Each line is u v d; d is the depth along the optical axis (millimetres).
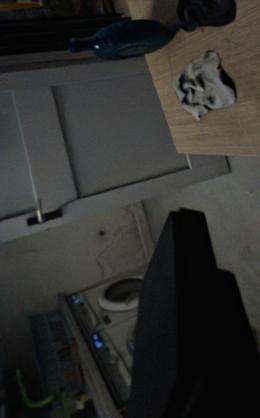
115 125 1627
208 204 2083
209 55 441
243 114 404
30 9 2788
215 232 2072
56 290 2634
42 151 1459
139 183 1602
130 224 3003
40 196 1420
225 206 1926
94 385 1697
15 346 2429
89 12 3000
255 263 1779
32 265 2630
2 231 1340
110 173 1571
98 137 1582
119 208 3014
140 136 1667
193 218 69
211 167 1775
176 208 2487
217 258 2108
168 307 51
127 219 3008
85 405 1717
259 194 1650
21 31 1926
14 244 2632
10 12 2748
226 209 1922
